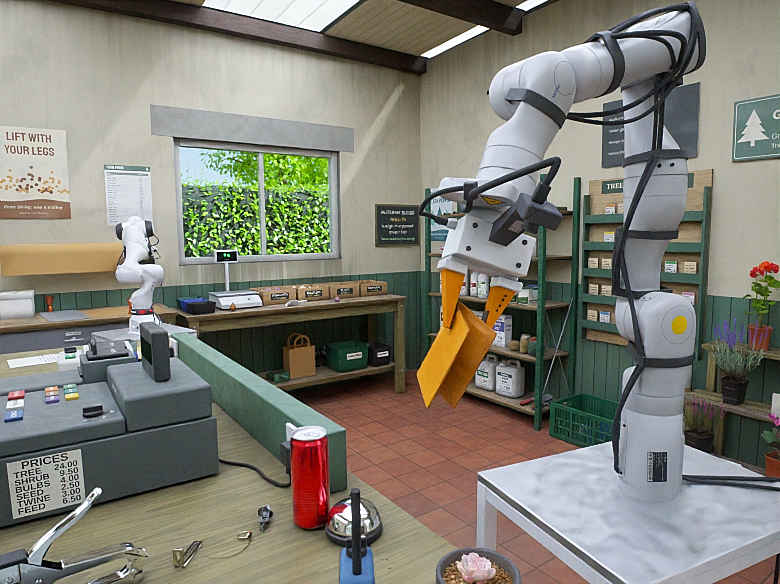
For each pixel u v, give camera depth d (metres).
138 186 3.644
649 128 0.777
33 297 3.258
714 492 0.828
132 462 0.860
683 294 3.026
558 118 0.590
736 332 2.840
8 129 3.182
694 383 3.050
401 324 4.383
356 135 4.622
